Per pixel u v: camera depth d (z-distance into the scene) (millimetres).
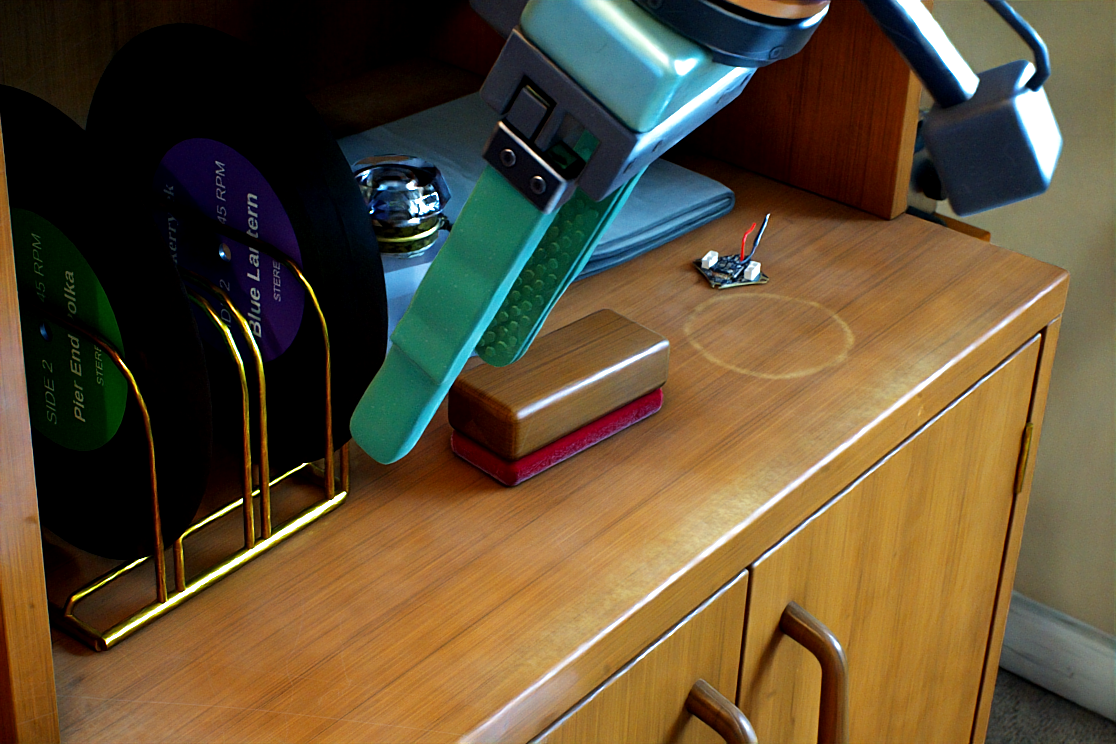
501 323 553
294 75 1140
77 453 713
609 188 439
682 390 868
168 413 668
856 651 927
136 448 688
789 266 984
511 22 463
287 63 1132
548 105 440
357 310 725
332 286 729
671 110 433
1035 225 1762
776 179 1076
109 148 786
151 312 654
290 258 734
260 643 695
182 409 662
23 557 600
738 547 779
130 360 671
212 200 756
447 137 1080
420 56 1219
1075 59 1682
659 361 832
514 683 682
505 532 764
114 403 686
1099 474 1807
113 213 648
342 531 759
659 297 947
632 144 430
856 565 892
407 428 502
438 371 485
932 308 951
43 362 706
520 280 543
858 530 881
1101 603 1854
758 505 790
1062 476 1834
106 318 671
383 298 714
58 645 688
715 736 825
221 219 757
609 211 524
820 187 1058
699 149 1103
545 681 687
